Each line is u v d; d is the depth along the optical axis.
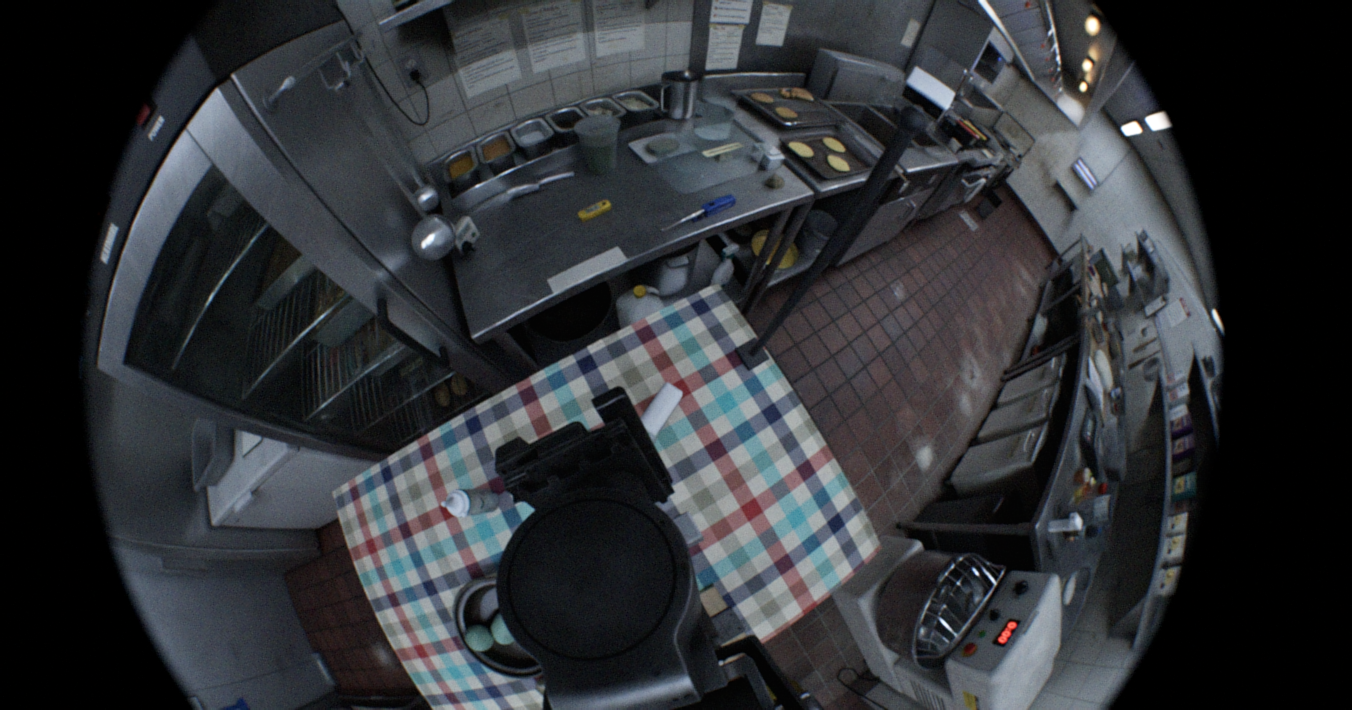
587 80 0.863
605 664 0.055
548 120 0.775
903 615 0.659
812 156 0.892
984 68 0.827
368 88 0.265
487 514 0.602
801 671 1.047
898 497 1.349
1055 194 1.780
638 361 0.722
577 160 0.847
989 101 1.328
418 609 0.505
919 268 1.874
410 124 0.661
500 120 0.847
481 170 0.841
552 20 0.593
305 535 1.044
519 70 0.711
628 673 0.053
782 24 0.821
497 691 0.446
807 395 1.542
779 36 0.884
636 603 0.067
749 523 0.607
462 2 0.403
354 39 0.210
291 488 0.709
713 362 0.724
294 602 0.931
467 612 0.487
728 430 0.673
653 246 0.728
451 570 0.551
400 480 0.613
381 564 0.533
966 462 1.230
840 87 1.007
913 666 0.644
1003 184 2.682
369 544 0.547
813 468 0.644
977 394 1.542
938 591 0.810
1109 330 0.751
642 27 0.729
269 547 0.723
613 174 0.820
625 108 0.798
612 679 0.052
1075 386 0.650
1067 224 1.785
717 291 0.787
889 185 1.054
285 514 0.797
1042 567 0.397
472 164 0.747
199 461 0.396
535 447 0.173
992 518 0.759
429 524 0.583
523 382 0.703
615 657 0.057
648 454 0.212
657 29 0.755
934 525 1.020
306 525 1.021
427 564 0.549
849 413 1.510
